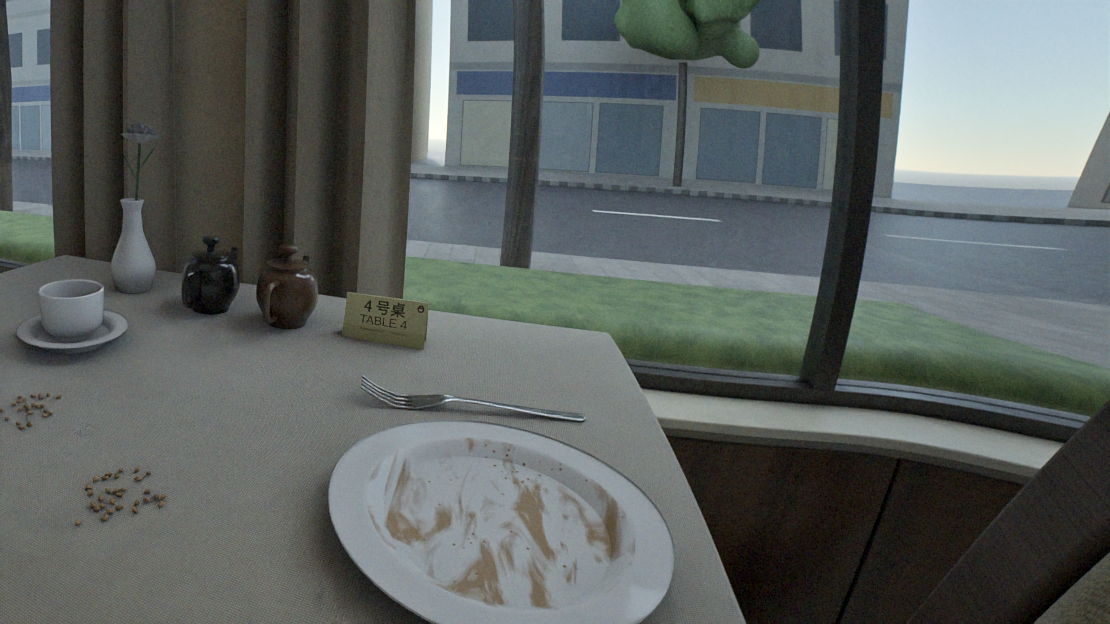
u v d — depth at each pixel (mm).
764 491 618
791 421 611
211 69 992
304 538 282
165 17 985
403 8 789
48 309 528
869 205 582
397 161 821
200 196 1037
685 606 198
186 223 1059
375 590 242
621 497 271
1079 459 244
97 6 1000
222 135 998
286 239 915
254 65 859
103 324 592
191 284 645
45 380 471
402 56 800
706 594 201
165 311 666
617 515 259
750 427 624
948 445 490
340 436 387
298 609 233
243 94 968
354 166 800
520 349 540
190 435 389
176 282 795
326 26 829
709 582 208
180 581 251
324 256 889
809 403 647
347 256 842
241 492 324
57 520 292
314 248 872
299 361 522
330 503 289
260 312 666
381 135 794
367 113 776
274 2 867
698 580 212
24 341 516
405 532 274
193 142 1029
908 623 290
